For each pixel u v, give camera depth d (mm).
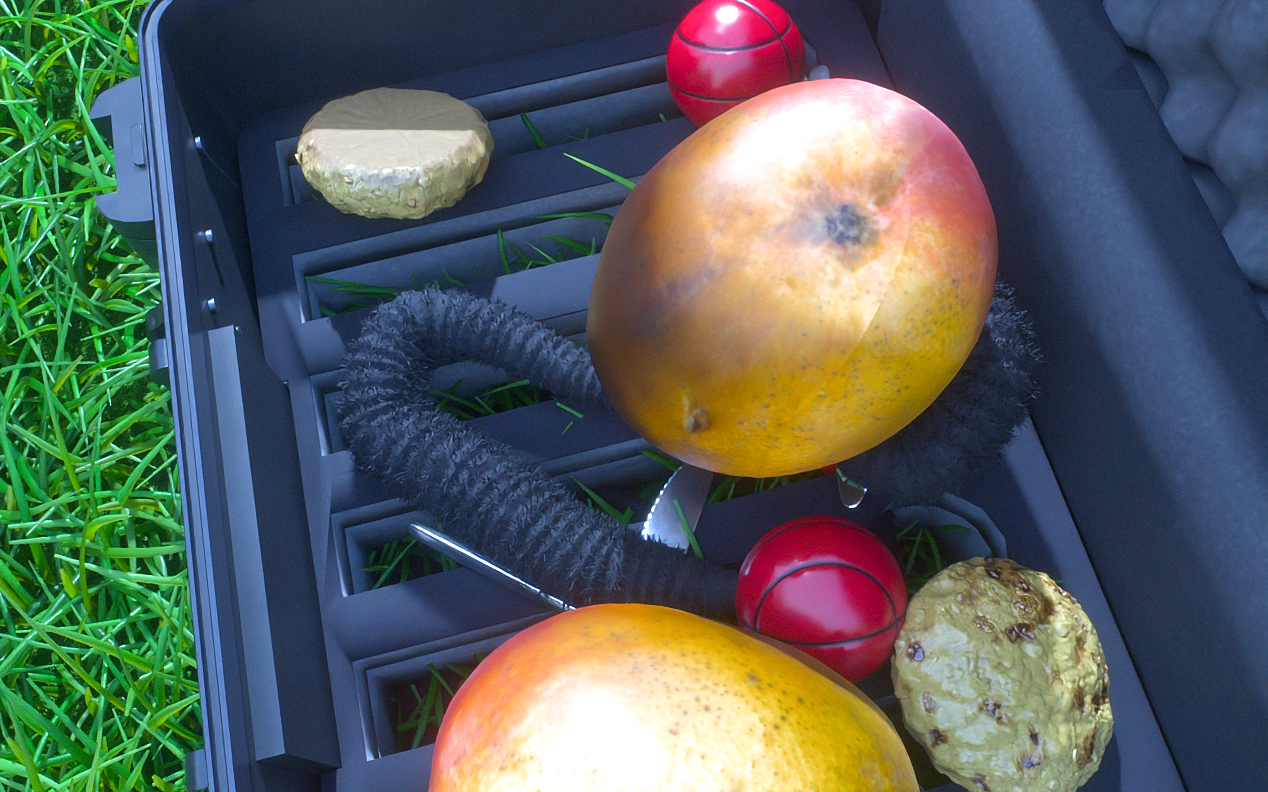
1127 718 408
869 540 386
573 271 485
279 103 523
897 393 337
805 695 325
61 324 551
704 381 335
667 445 372
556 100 541
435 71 530
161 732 473
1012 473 445
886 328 322
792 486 446
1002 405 389
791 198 322
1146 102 393
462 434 427
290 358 473
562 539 407
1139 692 412
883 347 324
